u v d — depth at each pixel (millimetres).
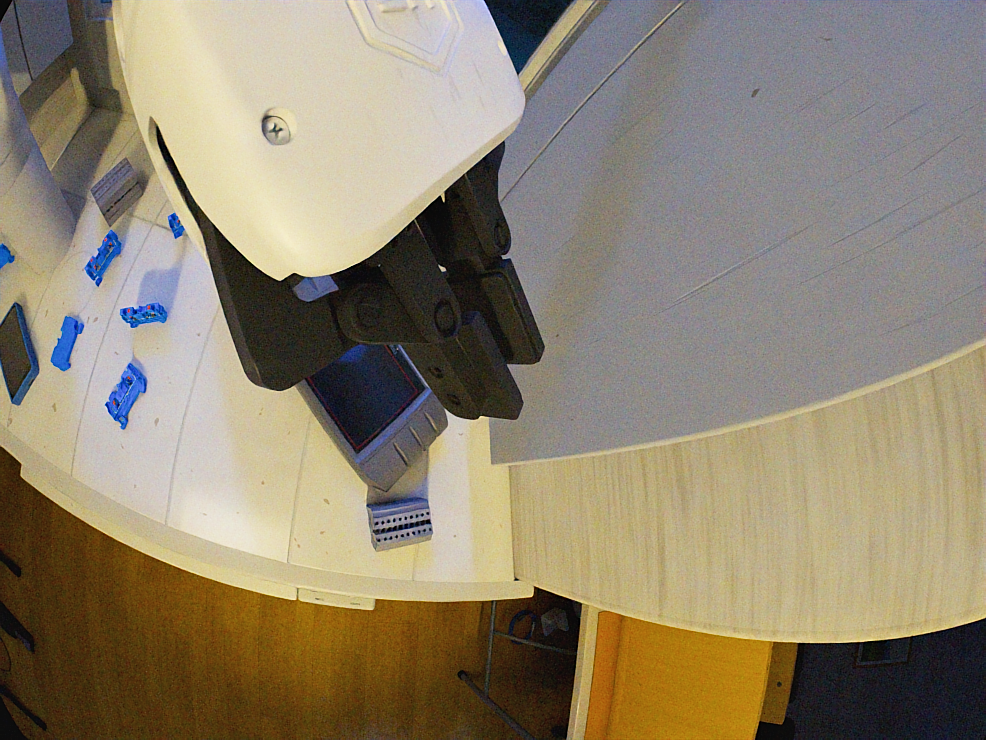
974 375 53
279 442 295
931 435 78
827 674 1249
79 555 364
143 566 531
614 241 168
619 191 167
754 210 101
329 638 824
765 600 152
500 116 79
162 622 508
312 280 324
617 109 169
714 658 420
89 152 170
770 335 96
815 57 66
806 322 84
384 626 937
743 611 163
